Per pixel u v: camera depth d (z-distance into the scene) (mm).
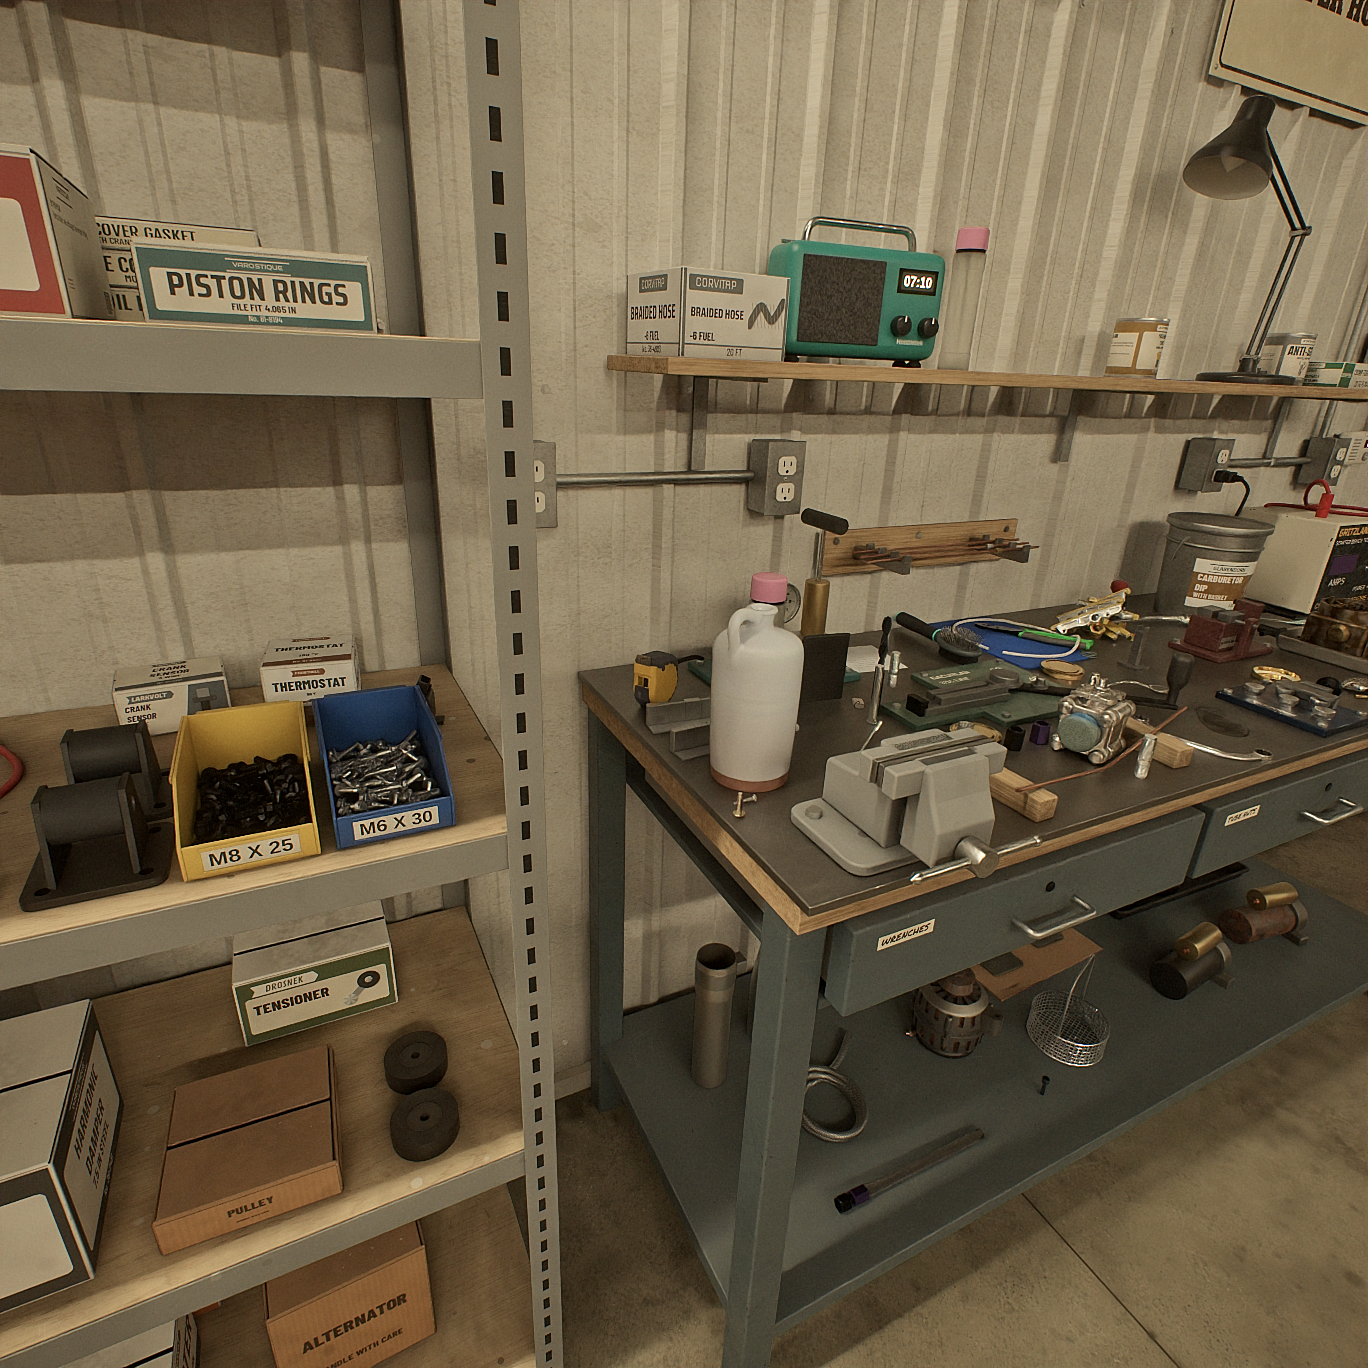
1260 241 1648
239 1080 927
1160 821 1010
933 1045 1493
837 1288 1118
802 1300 1102
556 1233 991
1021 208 1361
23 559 913
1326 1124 1609
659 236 1104
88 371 496
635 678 1121
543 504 1083
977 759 754
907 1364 1190
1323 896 2030
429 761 850
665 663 1119
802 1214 1213
